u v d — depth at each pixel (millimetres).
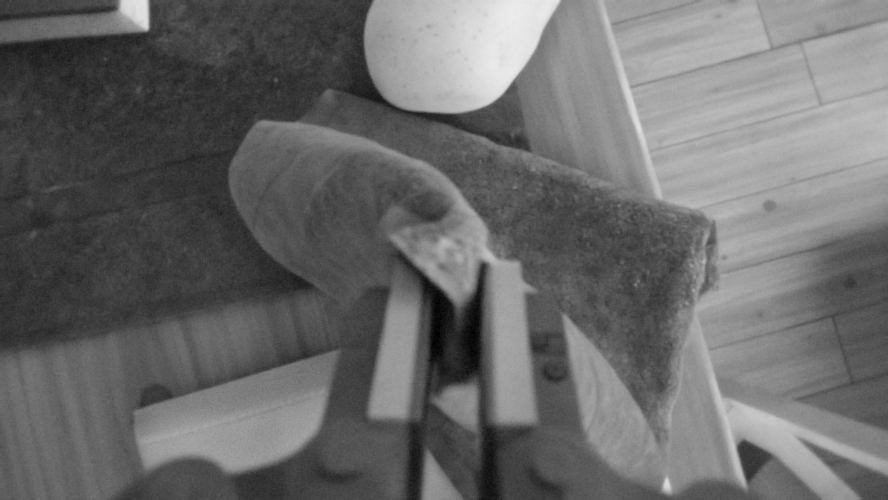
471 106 265
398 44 240
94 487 295
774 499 911
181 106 301
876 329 1167
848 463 1152
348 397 81
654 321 260
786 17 1213
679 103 1207
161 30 304
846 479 1151
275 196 177
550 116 301
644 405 262
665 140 1203
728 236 1187
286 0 303
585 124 300
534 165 279
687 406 290
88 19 283
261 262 295
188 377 297
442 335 98
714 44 1213
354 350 89
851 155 1191
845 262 1177
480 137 285
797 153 1194
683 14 1219
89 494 295
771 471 914
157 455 285
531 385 78
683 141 1202
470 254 97
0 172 302
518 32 248
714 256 275
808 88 1202
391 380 79
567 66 303
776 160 1195
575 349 154
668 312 258
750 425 1017
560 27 304
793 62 1206
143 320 295
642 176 298
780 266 1180
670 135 1203
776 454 1013
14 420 298
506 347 84
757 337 1174
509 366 81
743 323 1175
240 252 296
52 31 296
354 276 169
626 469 217
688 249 259
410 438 76
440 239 95
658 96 1209
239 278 295
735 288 1180
